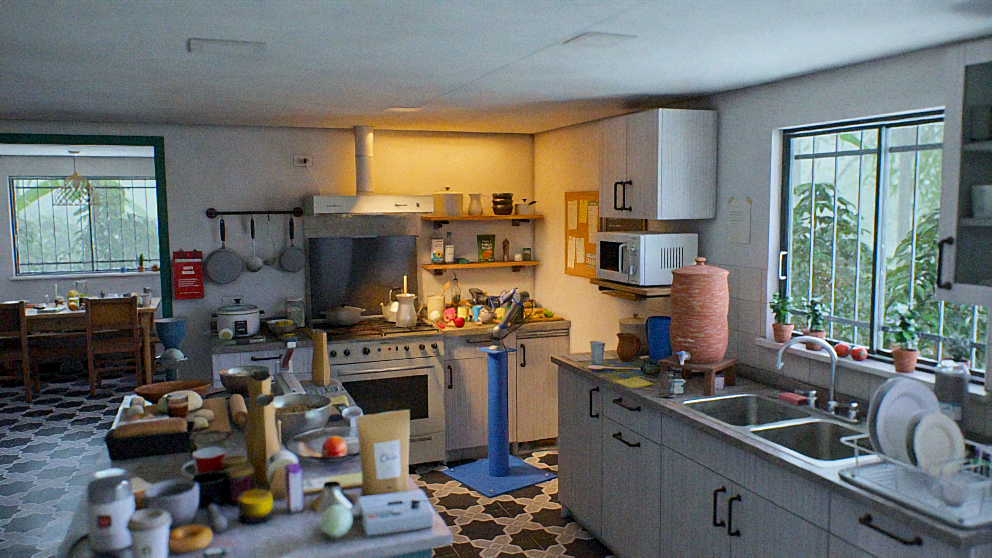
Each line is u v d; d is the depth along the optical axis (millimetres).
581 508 3806
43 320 6684
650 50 2510
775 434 2706
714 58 2661
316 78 3016
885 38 2353
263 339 4418
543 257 5491
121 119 4408
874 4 1939
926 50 2521
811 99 3007
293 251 4904
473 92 3440
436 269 5368
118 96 3471
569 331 5143
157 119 4424
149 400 3048
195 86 3195
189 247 4766
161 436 2435
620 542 3448
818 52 2568
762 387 3268
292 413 2499
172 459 2410
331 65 2734
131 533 1674
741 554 2645
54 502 4343
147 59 2591
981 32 2279
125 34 2208
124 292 7901
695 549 2902
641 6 1939
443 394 4784
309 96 3524
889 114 2696
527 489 4478
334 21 2071
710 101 3606
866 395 2812
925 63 2526
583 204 4843
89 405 6438
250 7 1916
